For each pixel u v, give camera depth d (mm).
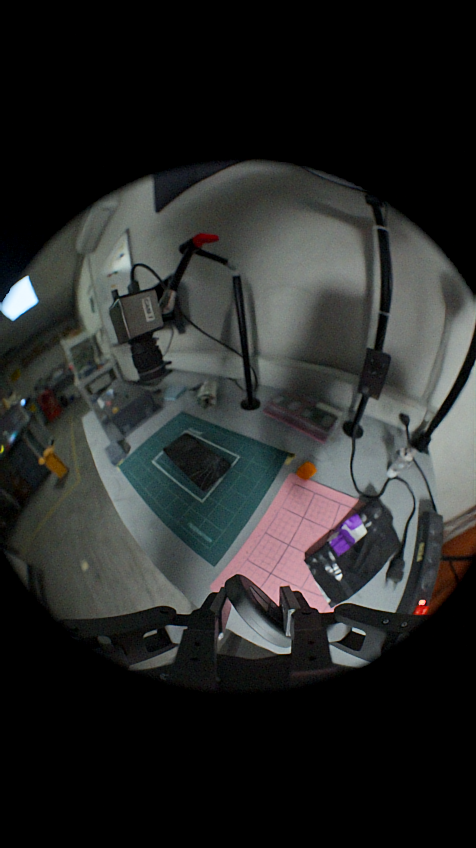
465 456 192
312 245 223
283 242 251
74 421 2282
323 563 154
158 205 191
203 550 203
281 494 262
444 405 165
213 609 50
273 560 183
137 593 530
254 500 260
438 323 141
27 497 900
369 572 119
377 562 127
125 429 425
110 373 2262
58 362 2691
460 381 109
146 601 501
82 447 1621
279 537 208
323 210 120
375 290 218
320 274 274
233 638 176
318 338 403
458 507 231
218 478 292
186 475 302
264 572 171
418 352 229
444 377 196
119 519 923
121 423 412
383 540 152
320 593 131
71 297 1560
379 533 163
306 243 226
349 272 227
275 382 515
